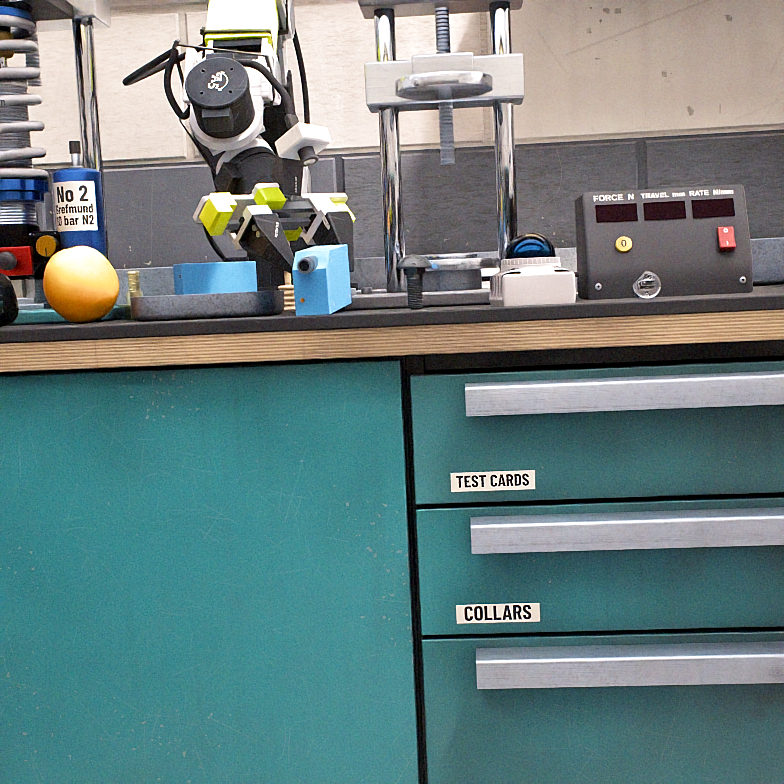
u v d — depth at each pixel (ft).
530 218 5.213
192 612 3.366
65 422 3.339
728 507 3.243
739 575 3.258
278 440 3.305
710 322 3.152
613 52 5.126
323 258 3.291
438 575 3.311
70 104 5.295
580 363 3.304
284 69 4.391
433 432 3.275
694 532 3.143
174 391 3.311
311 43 5.203
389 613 3.330
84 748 3.423
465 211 5.228
